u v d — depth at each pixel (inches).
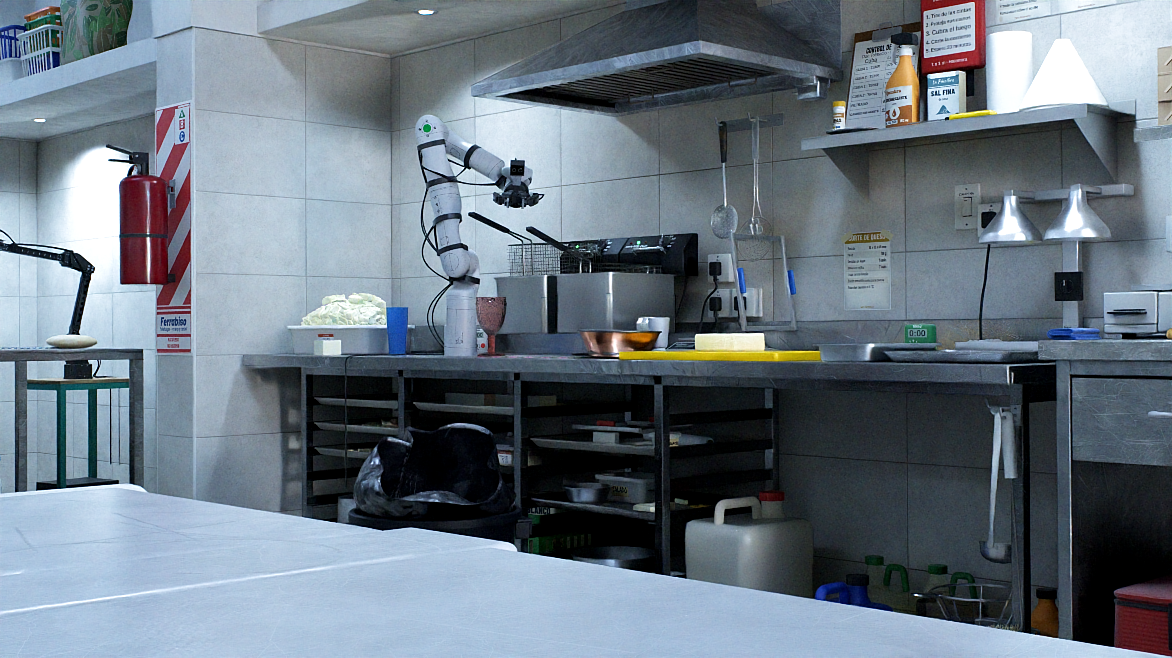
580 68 152.53
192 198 193.55
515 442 164.61
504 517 139.44
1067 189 134.80
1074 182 137.54
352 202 211.54
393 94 216.11
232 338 197.36
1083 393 111.53
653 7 161.78
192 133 193.62
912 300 150.50
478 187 201.67
